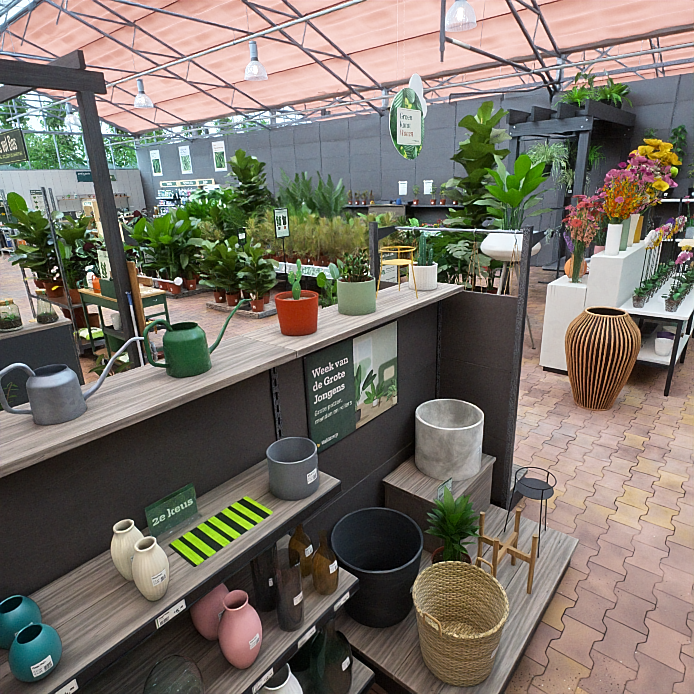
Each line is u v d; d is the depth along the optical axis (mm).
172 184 17589
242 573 1686
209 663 1372
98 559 1268
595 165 7979
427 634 1650
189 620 1511
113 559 1164
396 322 2194
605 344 3589
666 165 4712
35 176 16325
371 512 2120
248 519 1395
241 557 1270
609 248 4110
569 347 3821
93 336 5544
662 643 1962
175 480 1439
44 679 961
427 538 2267
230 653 1298
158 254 8554
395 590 1827
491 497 2670
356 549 2133
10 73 3210
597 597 2186
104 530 1293
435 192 10883
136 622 1079
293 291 1687
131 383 1342
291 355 1538
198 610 1378
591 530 2596
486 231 2481
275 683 1554
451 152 10514
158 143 17552
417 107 5815
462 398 2613
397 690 1772
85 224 5591
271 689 1394
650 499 2821
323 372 1862
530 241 2144
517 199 4733
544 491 2214
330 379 1904
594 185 8914
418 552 1855
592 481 3006
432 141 10729
